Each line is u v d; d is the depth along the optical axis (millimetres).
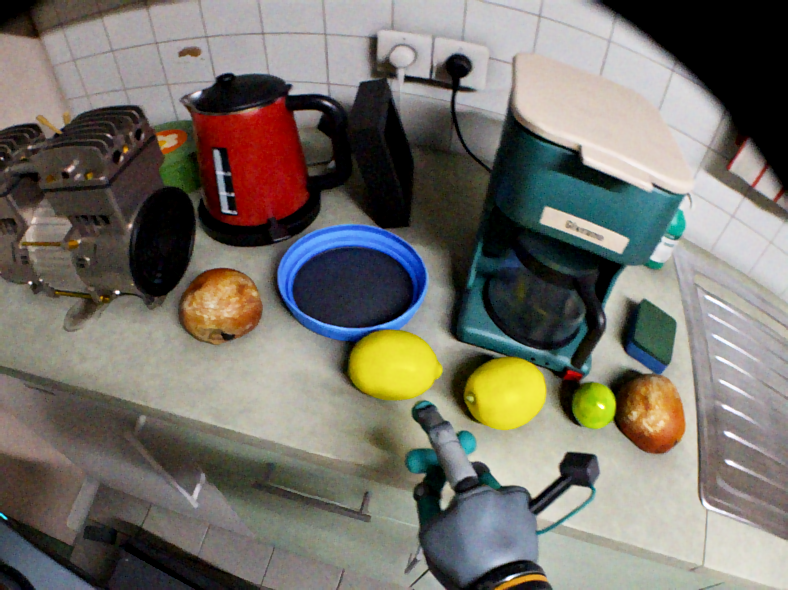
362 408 535
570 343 510
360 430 526
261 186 552
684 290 582
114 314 609
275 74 649
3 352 606
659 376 473
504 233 521
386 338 483
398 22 492
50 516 1282
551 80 302
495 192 373
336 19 513
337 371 553
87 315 613
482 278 549
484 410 471
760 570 424
